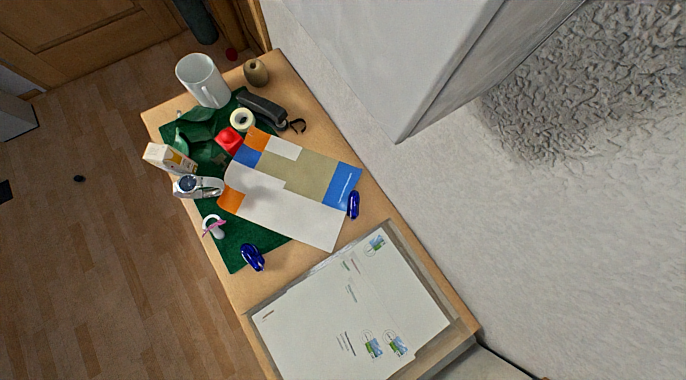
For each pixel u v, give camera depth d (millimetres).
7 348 1160
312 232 489
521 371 375
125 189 1385
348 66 153
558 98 147
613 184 146
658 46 105
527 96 162
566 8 107
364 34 121
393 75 118
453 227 344
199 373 1135
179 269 1265
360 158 541
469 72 108
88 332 1181
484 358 439
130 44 1587
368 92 149
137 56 1650
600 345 224
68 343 1167
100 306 1213
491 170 225
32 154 1443
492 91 182
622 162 137
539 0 82
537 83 153
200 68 533
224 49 1671
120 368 1139
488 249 298
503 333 387
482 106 197
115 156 1442
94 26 1419
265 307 446
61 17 1305
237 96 535
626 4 106
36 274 1254
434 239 425
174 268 1266
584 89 134
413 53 99
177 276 1255
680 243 134
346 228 494
